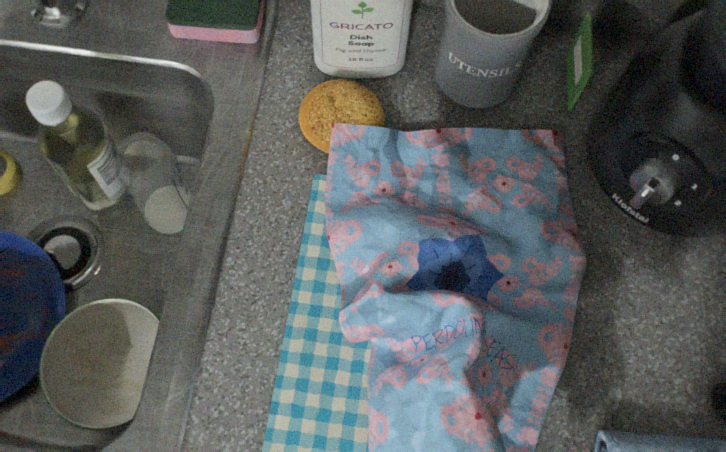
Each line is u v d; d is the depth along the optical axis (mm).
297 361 590
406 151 660
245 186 650
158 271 797
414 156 659
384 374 566
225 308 607
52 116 645
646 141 551
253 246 628
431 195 644
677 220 599
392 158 650
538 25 585
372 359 588
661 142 541
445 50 640
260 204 644
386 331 563
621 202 624
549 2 594
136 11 719
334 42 641
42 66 730
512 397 579
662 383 587
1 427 732
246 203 644
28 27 711
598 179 638
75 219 818
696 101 518
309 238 631
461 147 655
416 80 695
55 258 798
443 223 605
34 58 719
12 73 748
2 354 754
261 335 599
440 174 645
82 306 721
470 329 541
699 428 574
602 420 575
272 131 672
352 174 637
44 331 759
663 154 547
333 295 611
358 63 667
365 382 584
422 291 561
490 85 646
